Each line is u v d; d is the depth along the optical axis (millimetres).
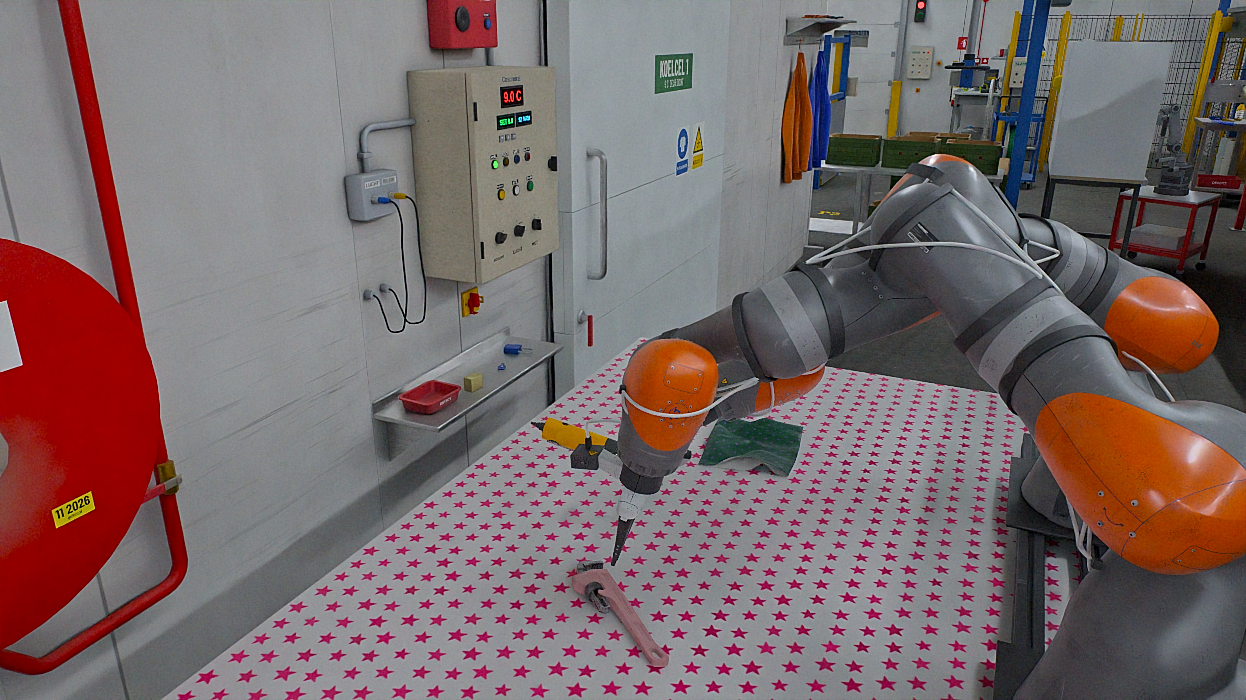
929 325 5553
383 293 2148
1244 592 921
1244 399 4453
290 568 1987
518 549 1514
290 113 1788
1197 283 6526
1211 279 6635
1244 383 4658
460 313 2476
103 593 1553
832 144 7056
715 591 1403
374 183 1982
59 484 1235
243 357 1769
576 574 1445
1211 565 849
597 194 2934
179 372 1632
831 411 2073
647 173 3313
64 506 1246
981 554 1507
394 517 2328
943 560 1489
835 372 2311
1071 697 988
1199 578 932
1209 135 12726
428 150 2146
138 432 1340
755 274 5499
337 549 2130
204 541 1746
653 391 1152
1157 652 919
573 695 1182
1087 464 890
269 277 1801
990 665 1243
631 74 3044
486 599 1380
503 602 1373
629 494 1250
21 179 1319
